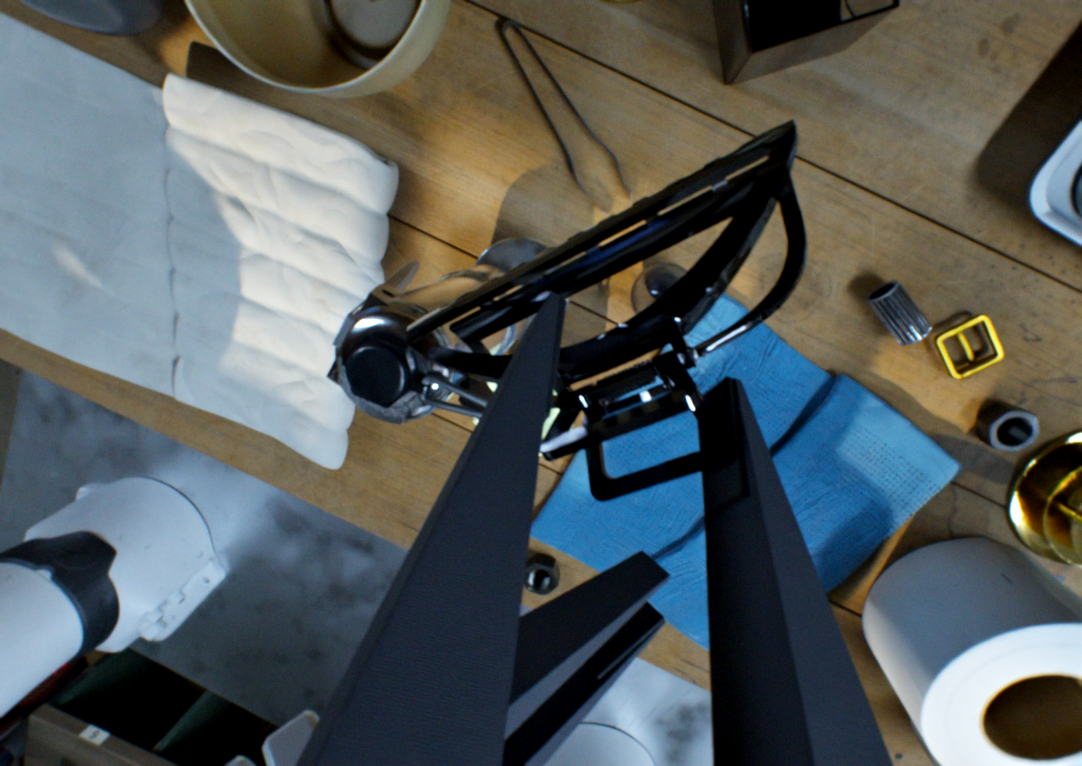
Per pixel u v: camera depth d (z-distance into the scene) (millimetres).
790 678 84
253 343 466
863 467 436
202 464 587
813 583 97
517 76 395
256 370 470
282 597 628
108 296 484
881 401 417
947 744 389
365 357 171
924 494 430
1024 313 395
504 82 397
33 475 624
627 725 614
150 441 587
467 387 212
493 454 82
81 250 472
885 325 398
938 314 404
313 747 59
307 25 385
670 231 140
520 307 158
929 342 410
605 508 485
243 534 608
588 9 376
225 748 1677
